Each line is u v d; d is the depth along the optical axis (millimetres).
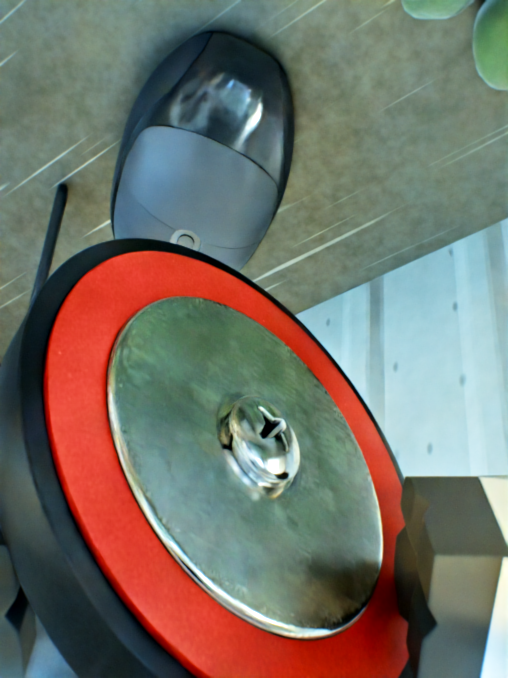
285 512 103
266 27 254
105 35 262
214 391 108
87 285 105
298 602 95
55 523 82
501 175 284
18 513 85
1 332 377
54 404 90
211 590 88
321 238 314
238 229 268
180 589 86
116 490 88
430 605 93
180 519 90
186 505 92
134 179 264
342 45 256
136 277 113
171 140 251
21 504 85
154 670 79
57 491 84
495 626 93
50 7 258
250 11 251
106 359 99
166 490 92
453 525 95
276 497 104
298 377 124
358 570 106
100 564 82
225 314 120
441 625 94
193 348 110
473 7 242
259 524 99
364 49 256
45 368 93
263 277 333
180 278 120
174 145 251
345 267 324
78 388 93
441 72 259
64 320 99
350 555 107
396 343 372
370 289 398
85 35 263
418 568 98
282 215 308
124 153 268
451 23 247
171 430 98
